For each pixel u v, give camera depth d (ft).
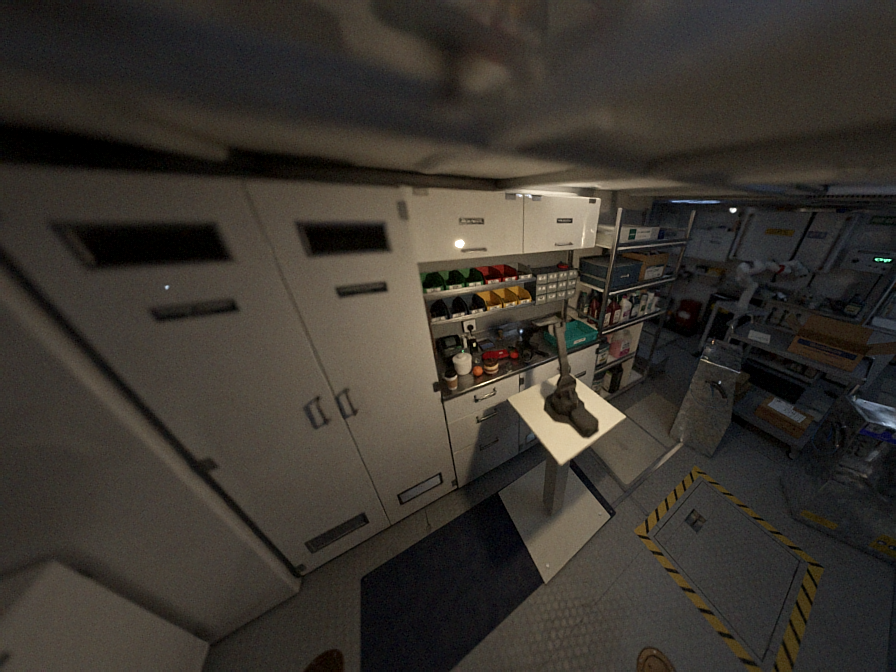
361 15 0.613
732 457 6.399
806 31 0.444
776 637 3.704
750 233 10.105
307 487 3.427
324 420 3.092
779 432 6.582
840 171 2.321
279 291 2.479
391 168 3.509
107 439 2.180
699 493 5.558
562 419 3.693
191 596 3.076
